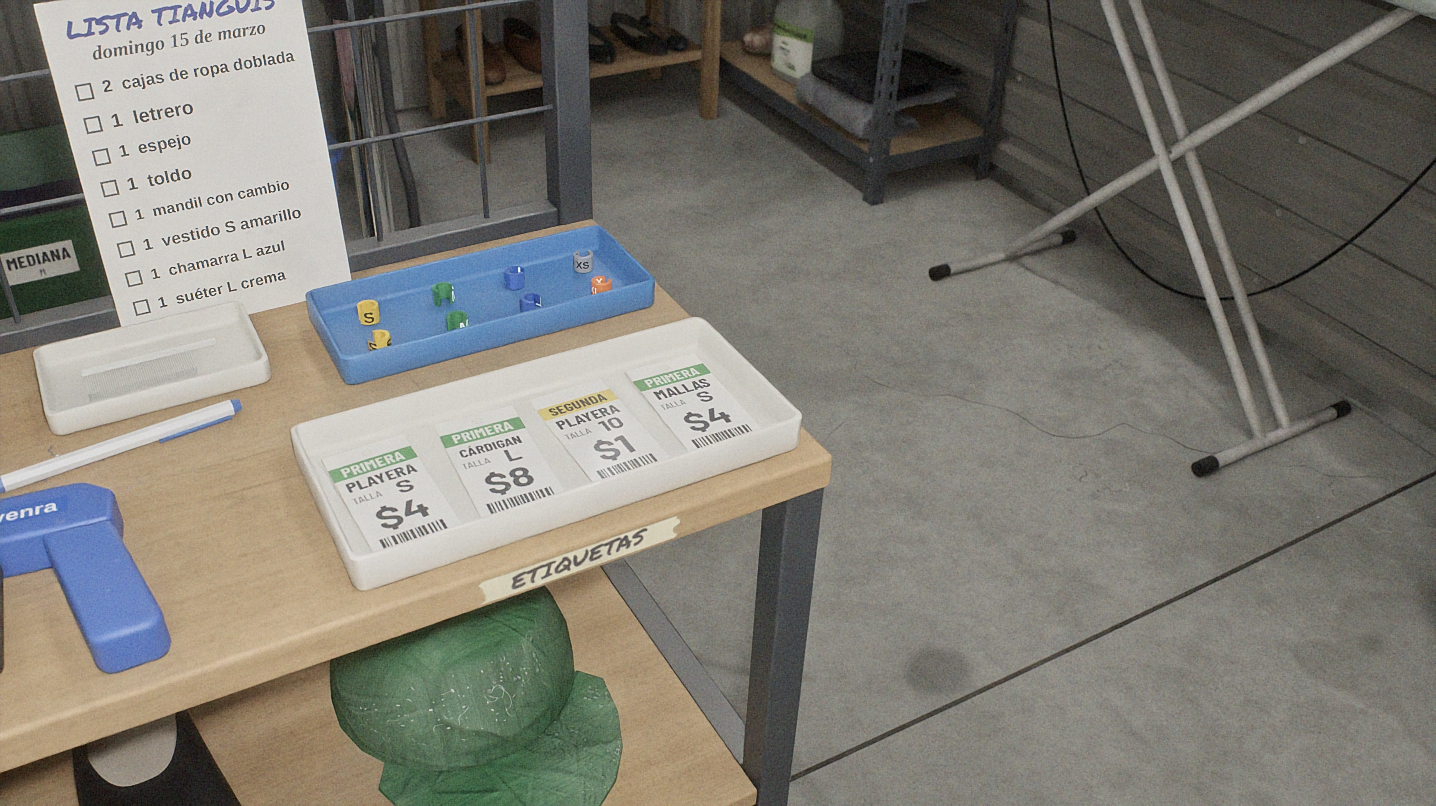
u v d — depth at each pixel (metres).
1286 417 2.190
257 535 0.600
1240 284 2.202
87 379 0.697
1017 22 2.834
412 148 3.086
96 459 0.639
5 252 2.240
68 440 0.656
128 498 0.619
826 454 0.667
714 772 0.834
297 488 0.630
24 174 2.562
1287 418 2.191
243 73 0.703
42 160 2.568
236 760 0.828
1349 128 2.166
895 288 2.594
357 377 0.701
